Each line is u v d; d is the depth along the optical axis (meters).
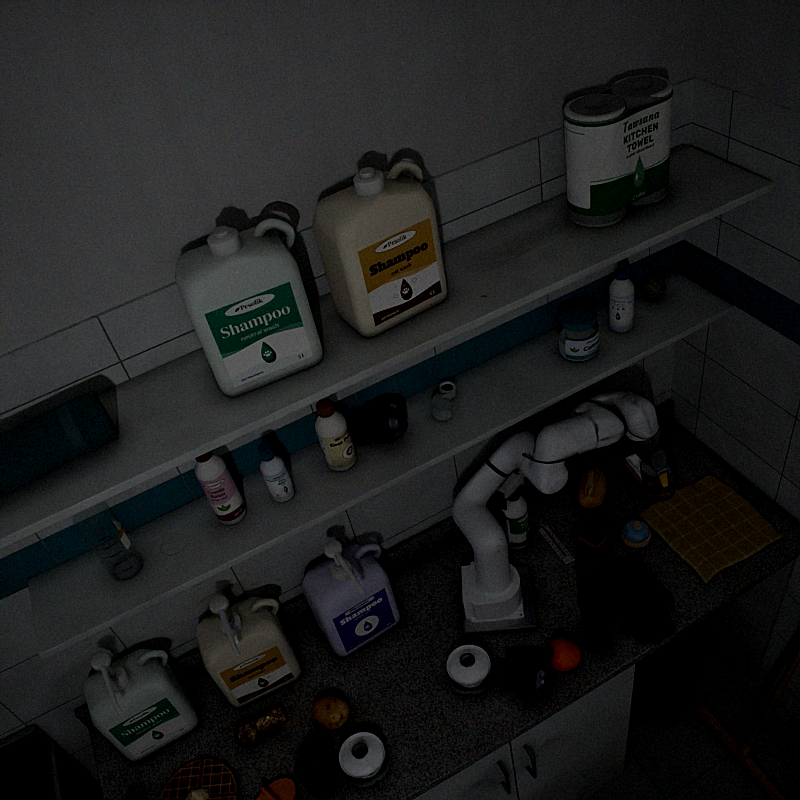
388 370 1.636
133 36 1.073
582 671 1.694
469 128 1.410
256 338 1.212
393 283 1.278
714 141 1.602
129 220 1.220
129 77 1.101
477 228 1.535
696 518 1.937
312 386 1.255
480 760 1.673
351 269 1.227
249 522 1.514
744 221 1.626
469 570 1.846
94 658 1.553
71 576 1.490
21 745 1.727
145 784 1.673
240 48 1.150
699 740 2.366
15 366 1.255
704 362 1.970
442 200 1.460
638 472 2.027
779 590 2.043
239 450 1.572
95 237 1.209
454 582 1.936
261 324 1.201
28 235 1.159
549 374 1.679
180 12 1.083
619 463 2.126
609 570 1.861
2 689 1.638
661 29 1.478
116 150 1.151
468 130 1.411
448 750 1.616
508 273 1.396
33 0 0.991
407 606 1.908
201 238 1.293
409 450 1.584
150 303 1.305
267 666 1.720
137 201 1.209
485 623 1.814
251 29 1.141
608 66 1.471
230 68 1.160
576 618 1.796
